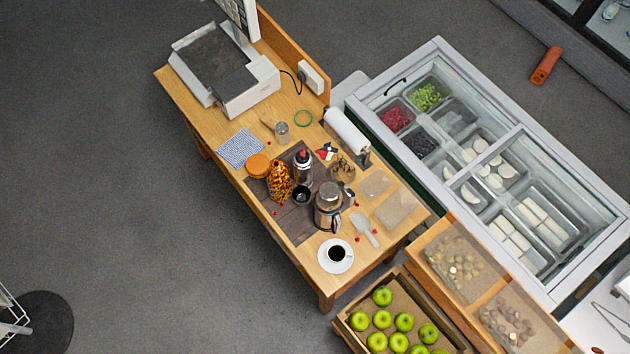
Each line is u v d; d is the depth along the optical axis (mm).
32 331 2643
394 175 2079
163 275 2804
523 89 3329
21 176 3075
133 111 3273
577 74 3380
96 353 2626
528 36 3523
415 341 2096
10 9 3665
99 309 2725
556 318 2377
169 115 3258
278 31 2158
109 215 2961
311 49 3483
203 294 2757
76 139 3185
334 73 3394
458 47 3484
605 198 2057
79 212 2970
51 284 2785
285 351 2626
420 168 2113
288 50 2195
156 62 3444
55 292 2766
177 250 2866
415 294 2139
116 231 2918
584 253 1955
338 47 3489
